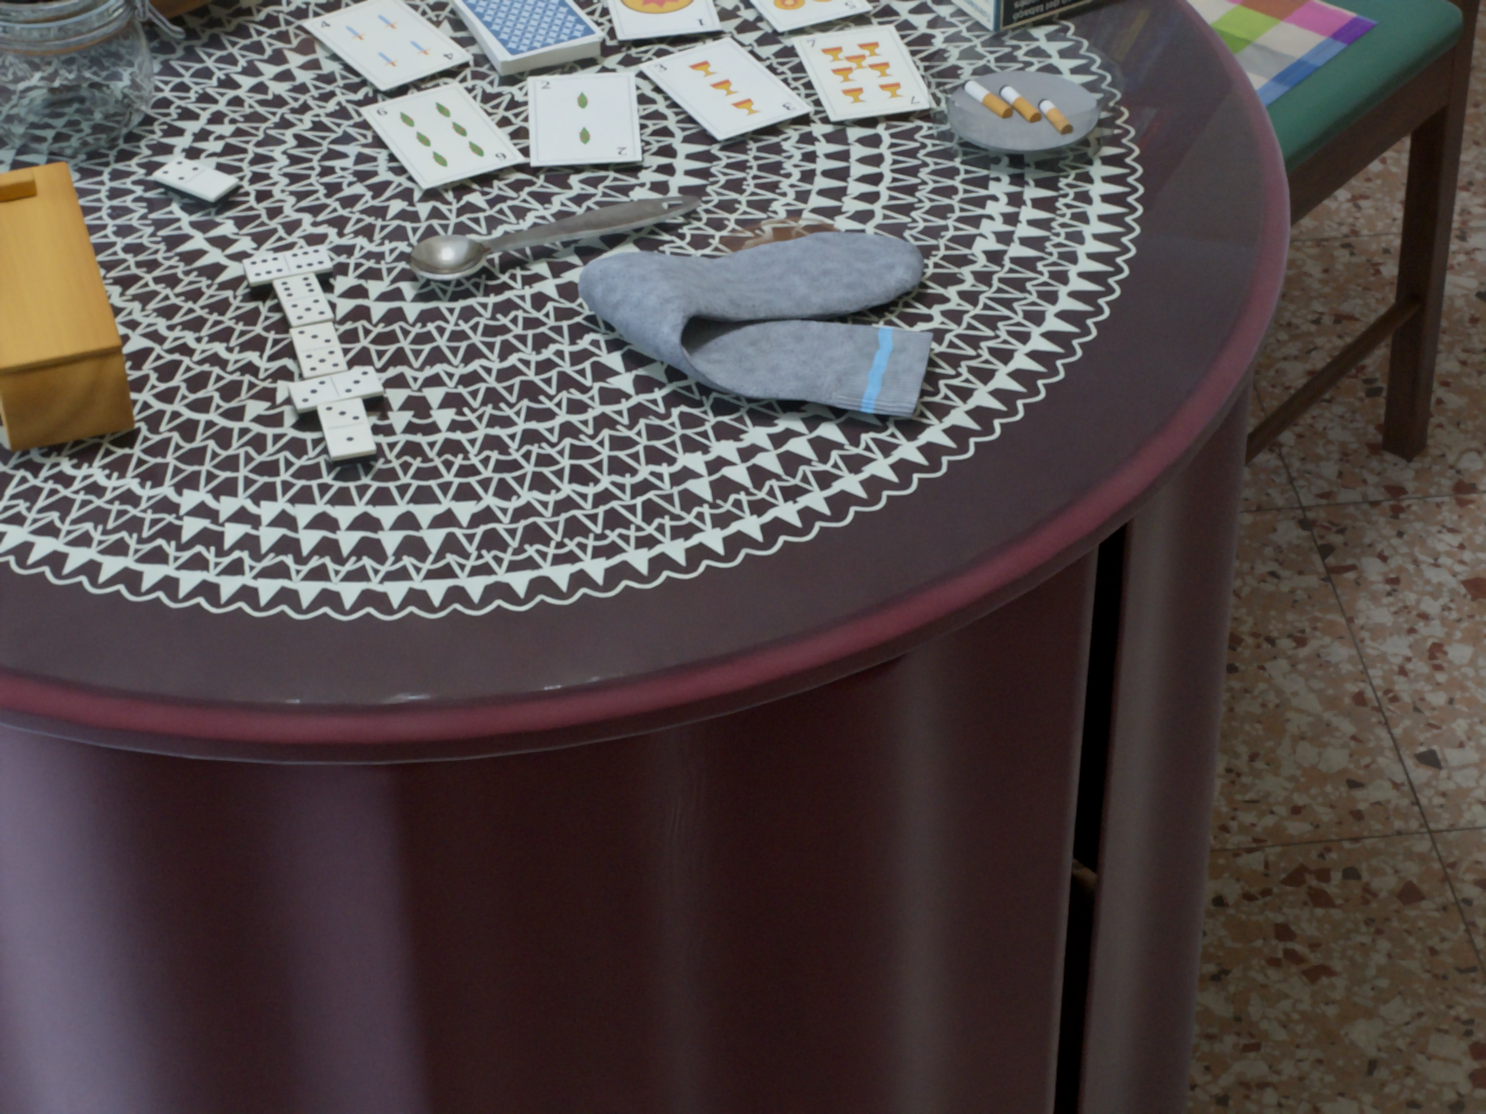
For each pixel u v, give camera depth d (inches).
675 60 73.00
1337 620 102.87
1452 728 98.79
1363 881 93.71
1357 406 111.78
